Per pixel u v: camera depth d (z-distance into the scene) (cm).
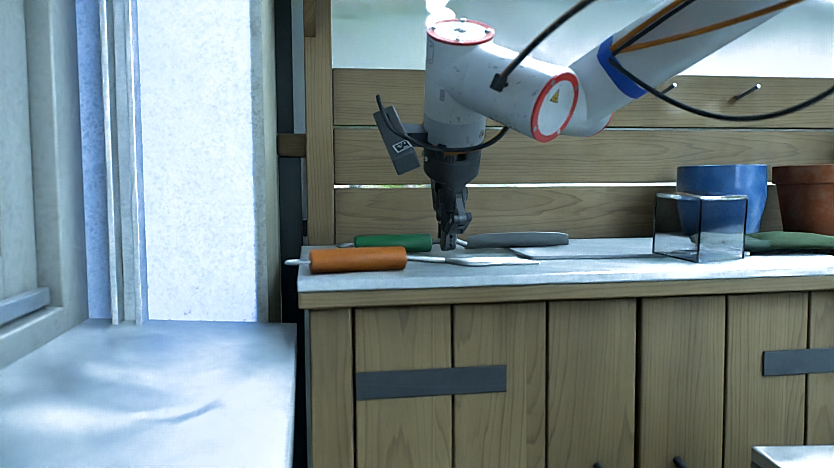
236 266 80.9
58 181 69.7
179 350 65.7
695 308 77.0
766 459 69.4
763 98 122.4
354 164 111.2
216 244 80.3
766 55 129.1
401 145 79.3
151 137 78.3
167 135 78.6
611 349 75.7
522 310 73.7
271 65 102.0
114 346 65.9
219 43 78.8
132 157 74.9
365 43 116.6
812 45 130.5
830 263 78.0
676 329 76.8
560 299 71.9
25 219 66.8
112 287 75.5
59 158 69.9
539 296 71.3
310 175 108.6
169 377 56.4
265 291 81.6
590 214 118.5
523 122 70.2
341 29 115.8
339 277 69.3
